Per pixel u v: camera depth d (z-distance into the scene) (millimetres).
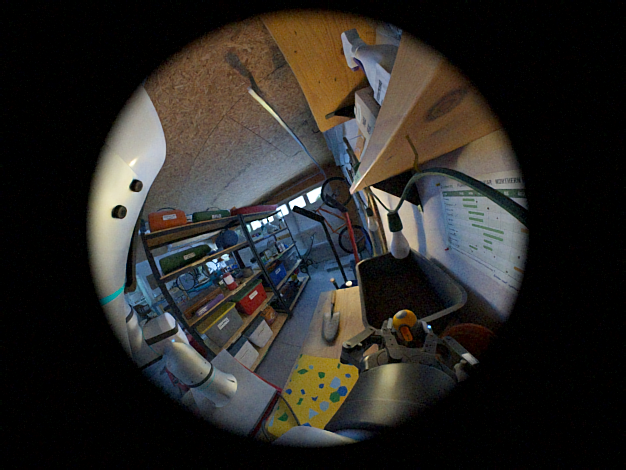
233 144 898
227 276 981
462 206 128
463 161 91
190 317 531
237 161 1195
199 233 1106
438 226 232
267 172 1854
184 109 305
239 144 942
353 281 968
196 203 1521
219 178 1314
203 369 142
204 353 782
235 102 484
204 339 659
